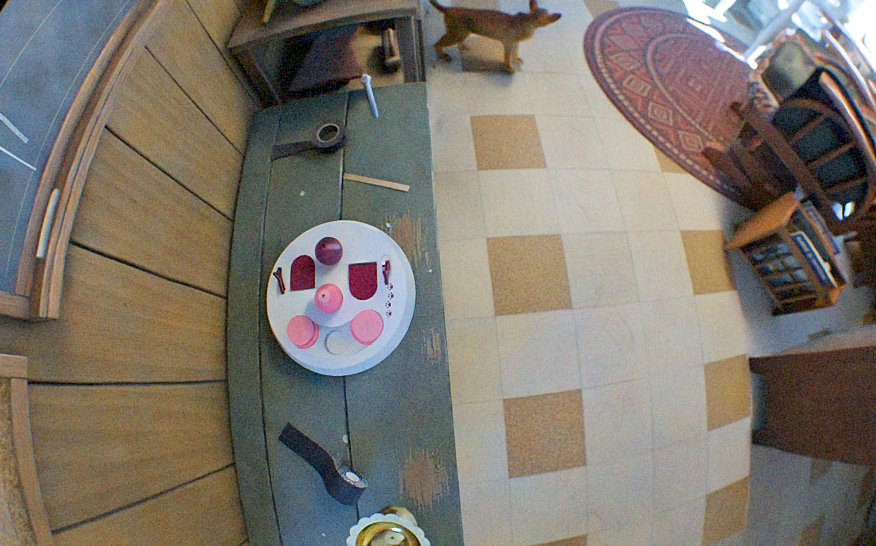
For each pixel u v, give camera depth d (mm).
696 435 848
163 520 252
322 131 521
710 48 1206
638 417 865
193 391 373
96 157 213
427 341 466
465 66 1112
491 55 1126
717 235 981
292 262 464
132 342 274
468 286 943
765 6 901
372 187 514
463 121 1055
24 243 129
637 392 880
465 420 871
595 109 1076
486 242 968
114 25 176
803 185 724
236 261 491
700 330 915
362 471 430
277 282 458
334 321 447
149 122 287
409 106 547
